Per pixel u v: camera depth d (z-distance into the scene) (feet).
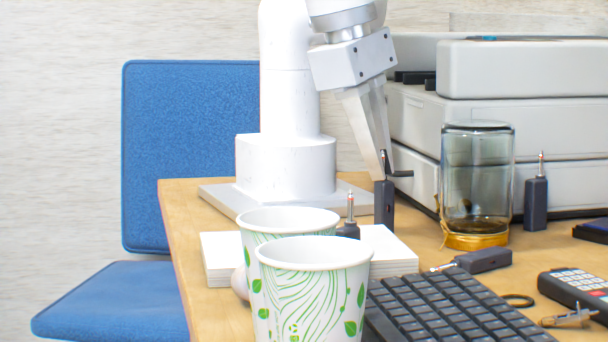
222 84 6.441
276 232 2.237
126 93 6.554
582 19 5.228
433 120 3.828
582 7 5.494
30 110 6.609
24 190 6.653
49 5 6.568
